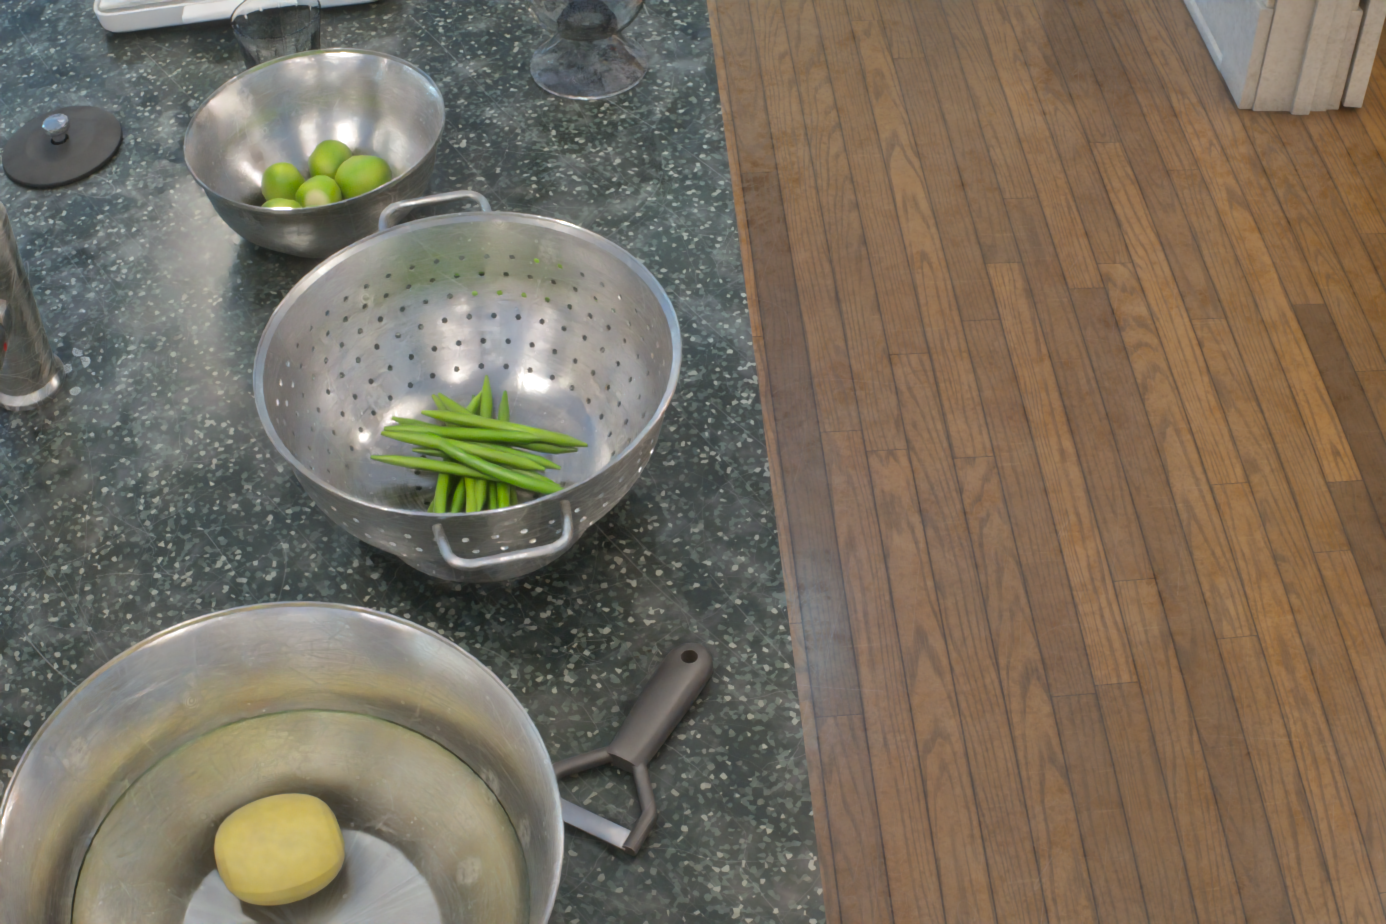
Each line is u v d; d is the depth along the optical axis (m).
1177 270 2.630
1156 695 2.112
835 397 2.452
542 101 1.401
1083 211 2.721
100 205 1.325
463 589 1.073
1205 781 2.026
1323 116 2.905
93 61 1.459
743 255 2.650
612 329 1.122
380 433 1.127
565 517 0.956
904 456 2.378
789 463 2.371
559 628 1.053
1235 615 2.191
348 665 0.923
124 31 1.476
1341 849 1.955
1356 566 2.241
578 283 1.125
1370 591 2.212
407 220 1.304
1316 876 1.932
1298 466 2.361
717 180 1.332
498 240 1.124
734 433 1.158
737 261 1.270
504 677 1.029
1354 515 2.300
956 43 3.028
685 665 1.014
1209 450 2.382
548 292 1.140
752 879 0.939
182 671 0.905
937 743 2.072
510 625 1.054
